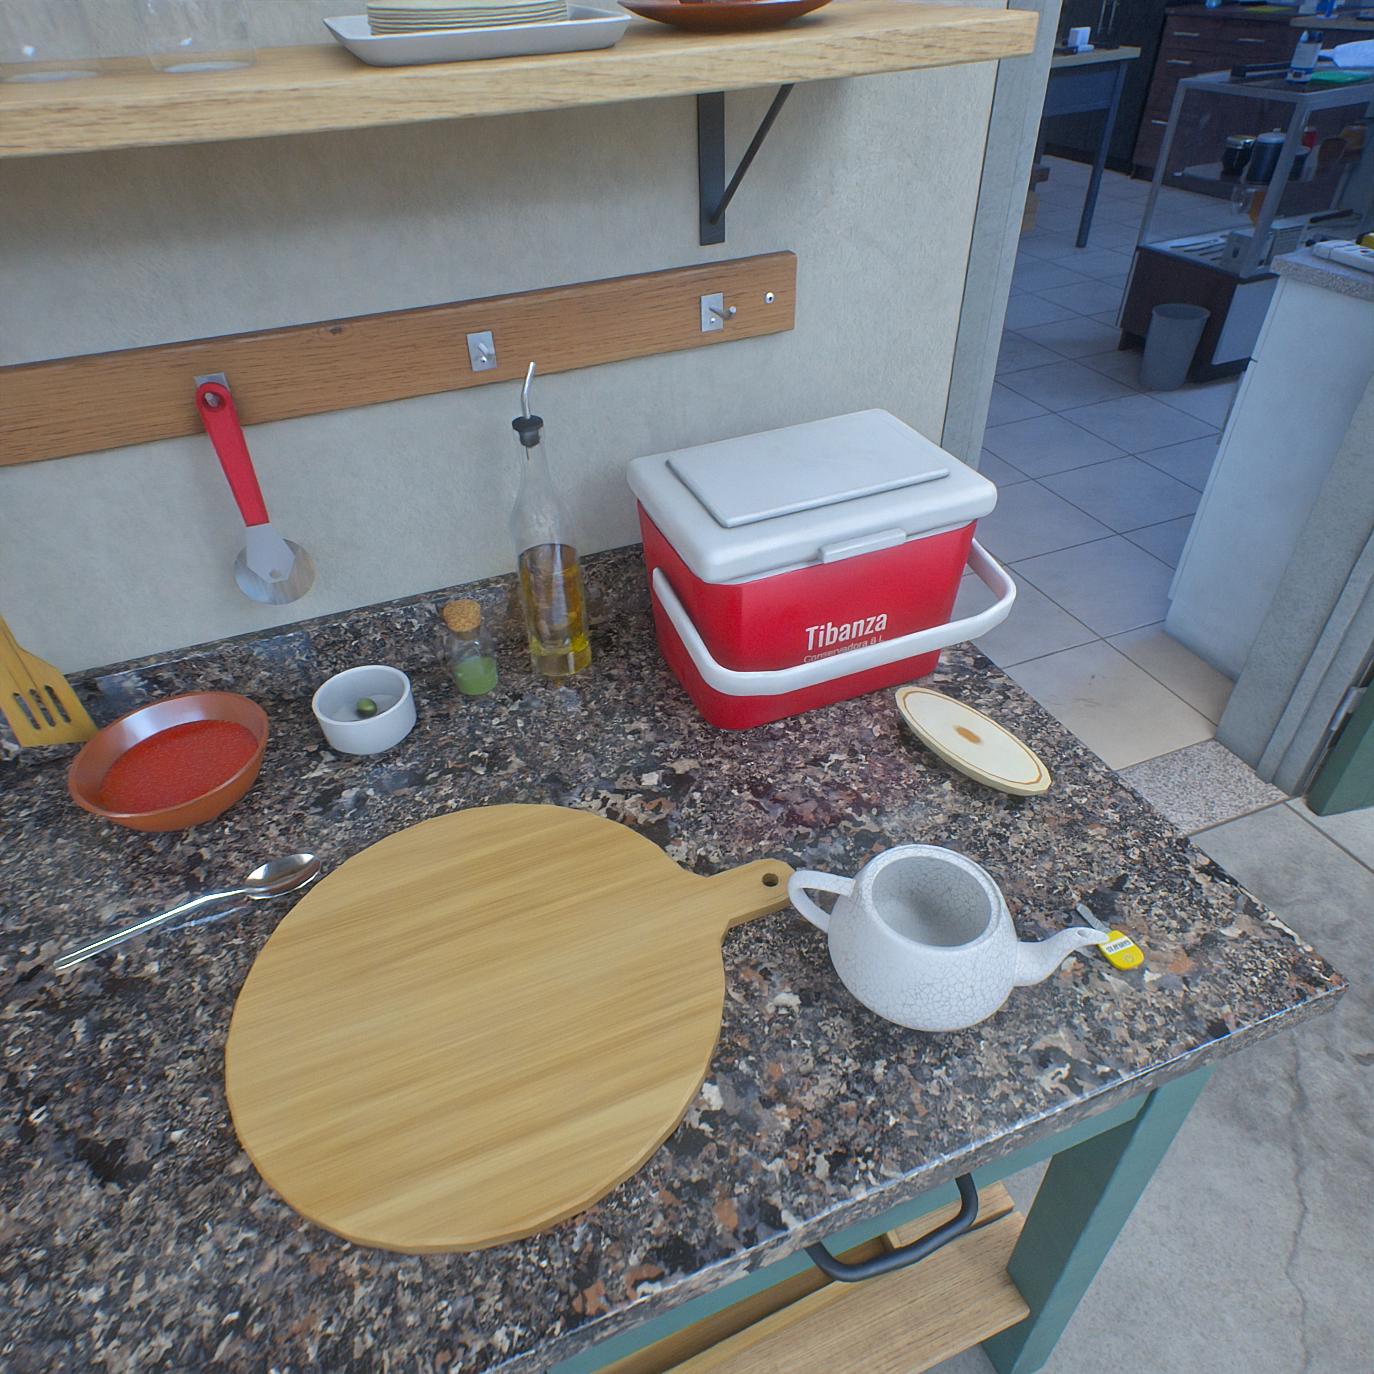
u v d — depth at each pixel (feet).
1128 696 7.420
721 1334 3.546
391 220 2.529
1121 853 2.521
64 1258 1.859
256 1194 1.932
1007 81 2.918
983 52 2.123
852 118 2.818
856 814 2.667
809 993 2.230
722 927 2.325
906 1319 3.588
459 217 2.584
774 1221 1.848
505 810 2.663
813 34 1.997
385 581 3.123
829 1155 1.940
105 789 2.694
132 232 2.345
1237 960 2.258
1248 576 7.131
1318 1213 4.503
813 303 3.111
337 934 2.356
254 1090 2.048
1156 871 2.471
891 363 3.354
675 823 2.668
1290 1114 4.861
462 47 1.838
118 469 2.638
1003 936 2.041
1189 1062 2.112
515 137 2.524
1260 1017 2.144
